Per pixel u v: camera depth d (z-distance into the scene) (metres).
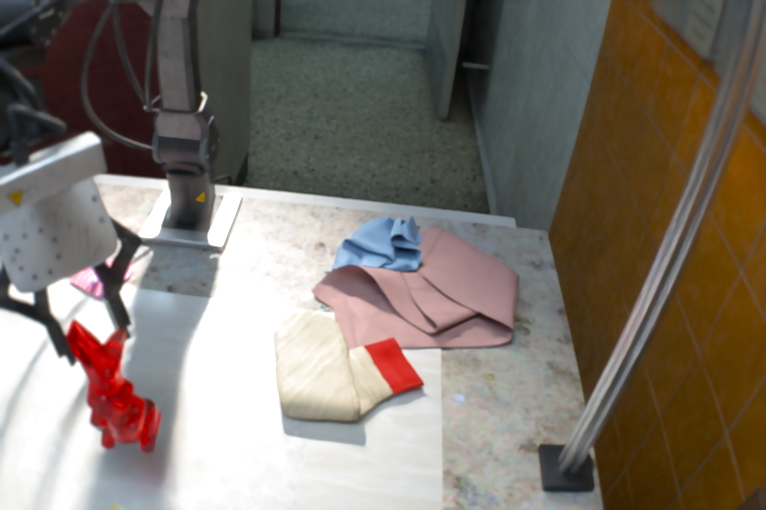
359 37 3.760
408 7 4.361
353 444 0.683
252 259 0.912
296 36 3.687
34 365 0.703
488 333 0.838
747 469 0.645
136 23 1.382
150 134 1.567
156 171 1.635
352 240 0.928
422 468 0.666
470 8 3.515
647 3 1.100
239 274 0.884
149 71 0.695
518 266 0.960
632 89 1.179
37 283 0.456
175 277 0.864
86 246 0.479
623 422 1.069
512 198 2.191
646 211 1.083
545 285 0.931
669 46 1.007
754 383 0.676
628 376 0.561
